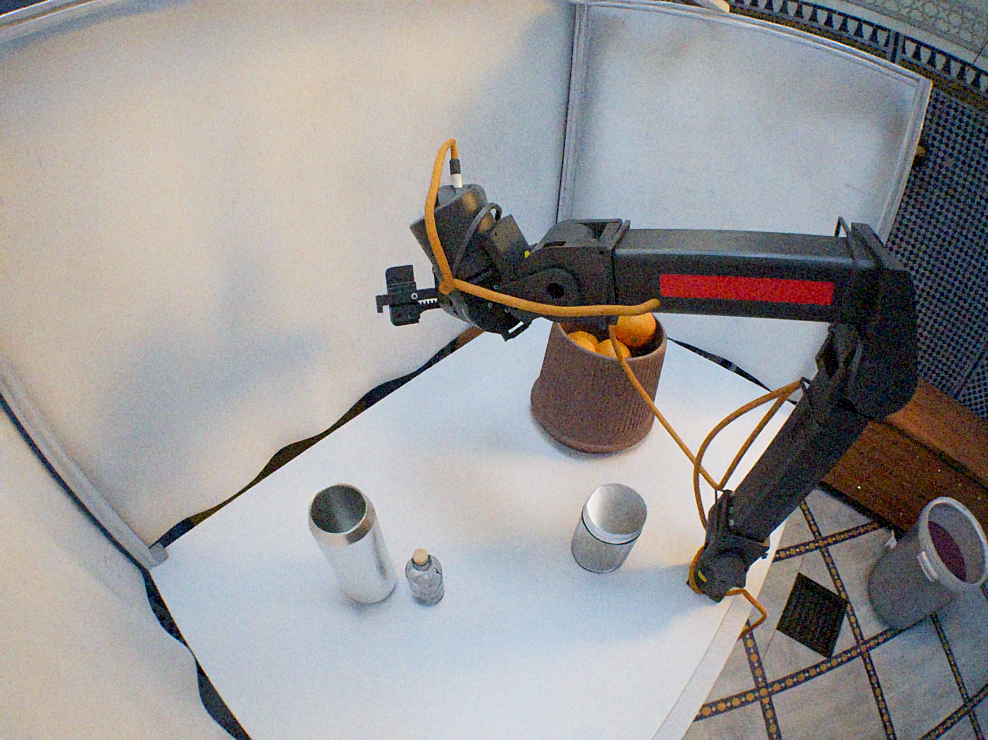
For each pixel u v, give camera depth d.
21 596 0.161
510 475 0.636
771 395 0.360
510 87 0.656
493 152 0.708
